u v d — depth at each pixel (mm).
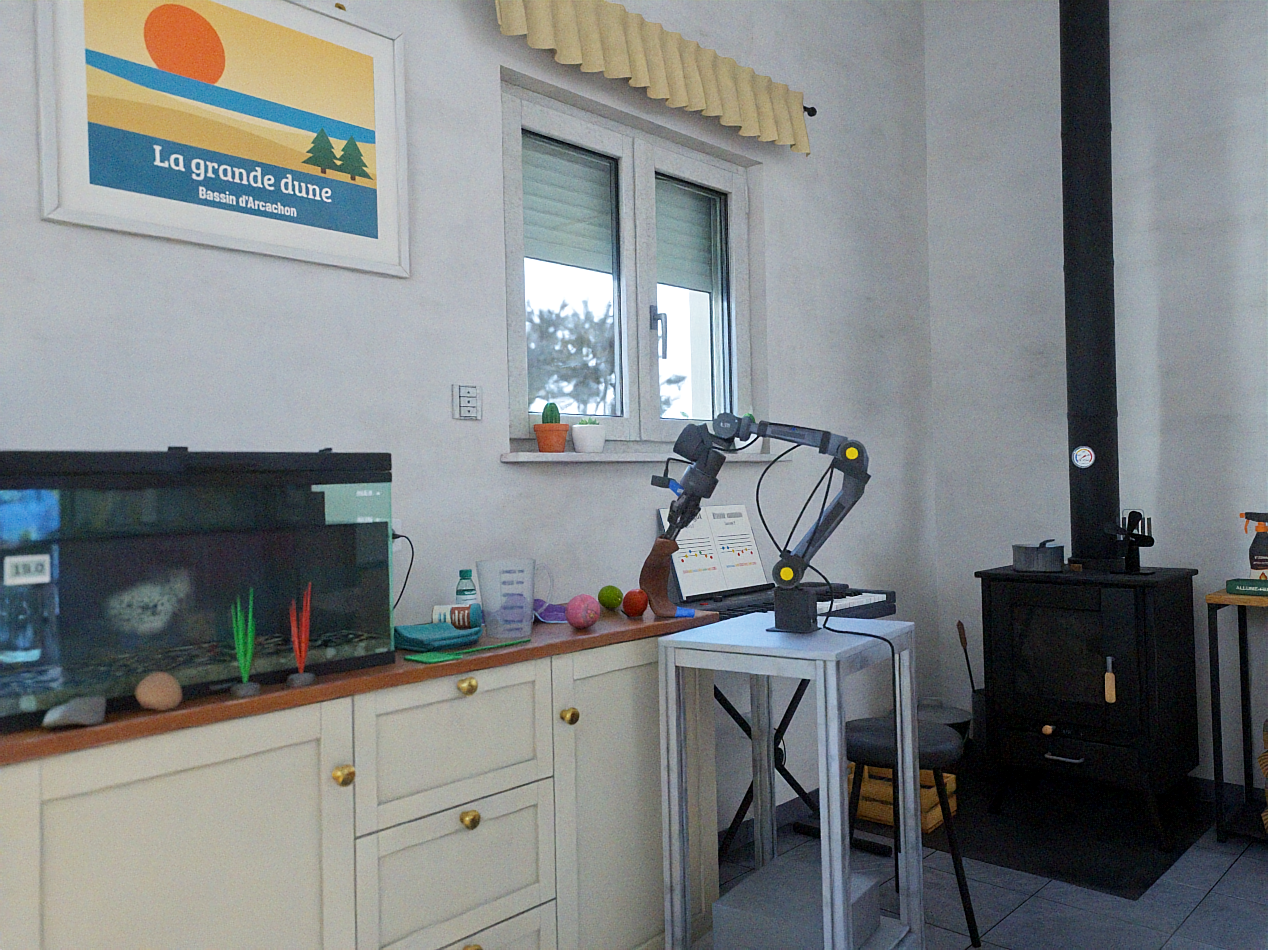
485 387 2395
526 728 1886
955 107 4019
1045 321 3784
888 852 2955
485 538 2384
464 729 1780
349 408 2125
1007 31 3877
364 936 1617
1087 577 3071
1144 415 3554
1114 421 3311
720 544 2956
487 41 2427
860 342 3686
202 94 1905
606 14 2611
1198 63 3437
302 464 1611
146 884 1384
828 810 1854
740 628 2166
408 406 2234
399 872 1676
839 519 2085
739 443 3111
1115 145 3615
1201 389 3434
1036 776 3540
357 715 1616
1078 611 3456
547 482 2533
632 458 2665
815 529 2003
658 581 2246
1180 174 3474
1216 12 3402
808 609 2085
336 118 2110
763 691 2369
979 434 3960
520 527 2464
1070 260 3351
